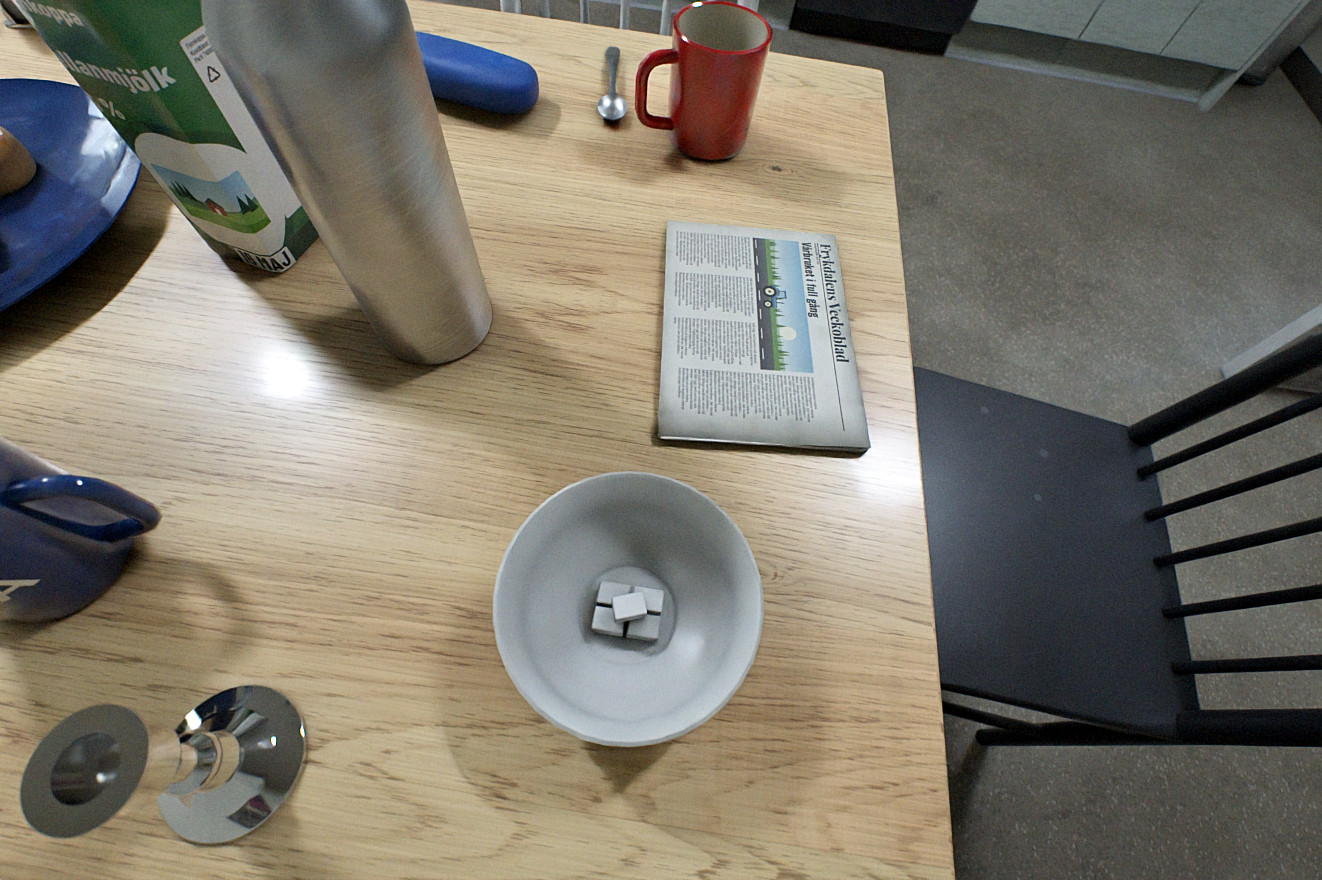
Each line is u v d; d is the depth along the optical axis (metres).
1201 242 1.671
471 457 0.355
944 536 0.670
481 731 0.284
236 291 0.404
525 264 0.434
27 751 0.265
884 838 0.274
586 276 0.433
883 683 0.309
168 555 0.313
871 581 0.336
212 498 0.331
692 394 0.381
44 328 0.378
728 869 0.264
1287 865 0.918
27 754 0.264
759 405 0.381
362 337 0.392
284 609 0.305
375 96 0.231
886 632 0.322
